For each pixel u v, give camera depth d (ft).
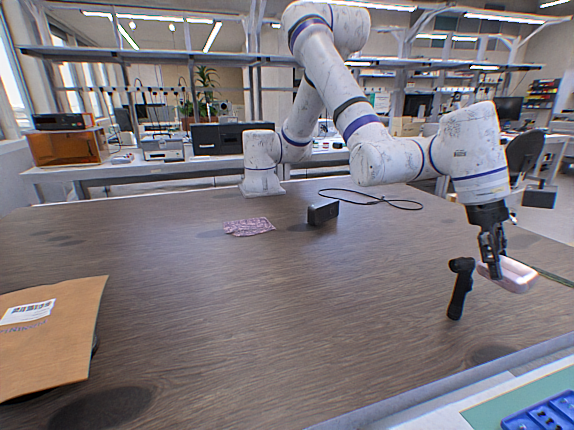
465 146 1.882
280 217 3.836
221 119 7.858
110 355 1.776
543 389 1.497
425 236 3.266
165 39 24.216
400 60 9.777
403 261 2.769
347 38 3.052
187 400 1.505
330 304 2.198
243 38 24.152
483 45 12.064
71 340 1.545
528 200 1.780
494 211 1.918
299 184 5.322
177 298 2.283
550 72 22.482
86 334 1.591
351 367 1.680
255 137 4.402
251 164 4.586
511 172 9.838
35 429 1.378
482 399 1.458
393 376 1.623
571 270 2.596
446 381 1.628
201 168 7.349
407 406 1.658
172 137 7.595
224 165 7.507
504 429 1.304
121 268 2.702
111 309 2.170
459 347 1.807
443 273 2.572
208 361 1.728
